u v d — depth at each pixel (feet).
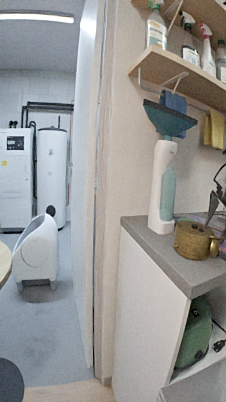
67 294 5.548
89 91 2.590
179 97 2.125
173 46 2.350
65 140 9.910
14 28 5.609
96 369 3.075
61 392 2.695
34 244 4.976
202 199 3.023
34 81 9.894
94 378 3.104
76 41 7.267
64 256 7.810
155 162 2.007
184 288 1.170
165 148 1.862
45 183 9.451
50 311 4.722
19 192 8.849
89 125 2.549
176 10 1.980
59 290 5.665
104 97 2.321
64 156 9.985
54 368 3.152
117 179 2.381
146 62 1.798
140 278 1.863
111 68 2.224
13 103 9.650
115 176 2.364
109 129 2.323
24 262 4.911
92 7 2.729
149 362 1.594
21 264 4.890
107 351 2.837
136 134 2.373
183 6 1.868
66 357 3.473
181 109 2.133
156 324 1.511
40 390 2.619
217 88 2.020
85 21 3.728
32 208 10.177
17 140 8.372
